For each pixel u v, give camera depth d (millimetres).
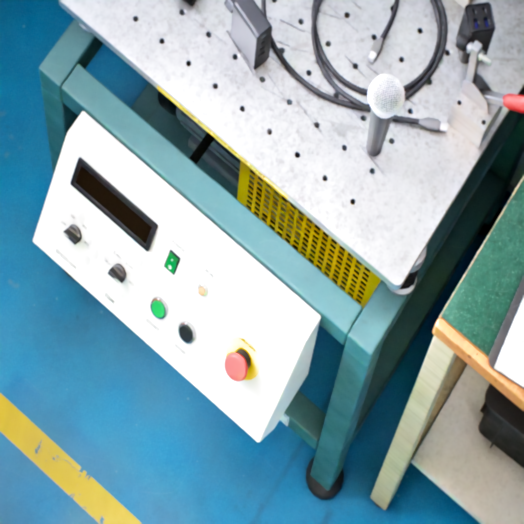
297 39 2276
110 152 2348
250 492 2870
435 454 2703
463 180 2216
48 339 2947
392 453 2617
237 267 2298
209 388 2391
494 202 2843
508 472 2697
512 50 2283
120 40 2265
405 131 2237
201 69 2255
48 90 2416
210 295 2327
